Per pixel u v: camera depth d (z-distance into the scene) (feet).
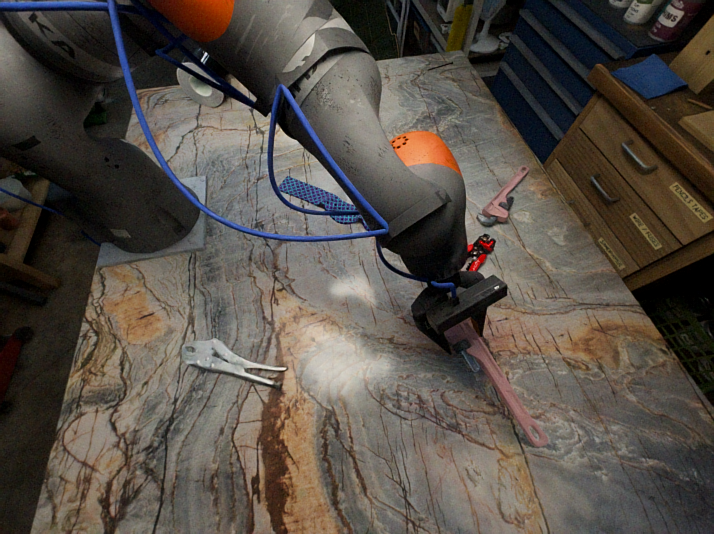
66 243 5.661
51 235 5.749
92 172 1.847
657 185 2.840
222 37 0.959
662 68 2.891
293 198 2.802
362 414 1.937
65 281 5.284
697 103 2.741
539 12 4.237
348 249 2.533
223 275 2.421
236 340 2.170
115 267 2.461
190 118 3.359
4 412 4.237
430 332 1.631
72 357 4.663
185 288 2.368
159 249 2.465
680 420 1.917
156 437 1.884
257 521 1.687
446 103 3.466
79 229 5.813
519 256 2.492
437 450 1.842
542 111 4.474
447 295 1.548
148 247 2.423
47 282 5.031
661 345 2.140
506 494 1.739
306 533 1.661
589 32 3.520
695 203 2.585
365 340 2.165
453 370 2.064
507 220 2.668
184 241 2.523
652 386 2.012
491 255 2.498
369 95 1.037
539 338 2.166
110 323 2.236
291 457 1.828
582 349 2.128
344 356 2.112
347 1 7.292
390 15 7.661
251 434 1.888
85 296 5.147
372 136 1.025
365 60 1.048
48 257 5.518
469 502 1.722
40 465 4.003
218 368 2.026
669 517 1.691
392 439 1.870
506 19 5.927
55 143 1.618
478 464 1.807
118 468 1.809
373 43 7.441
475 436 1.876
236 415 1.939
